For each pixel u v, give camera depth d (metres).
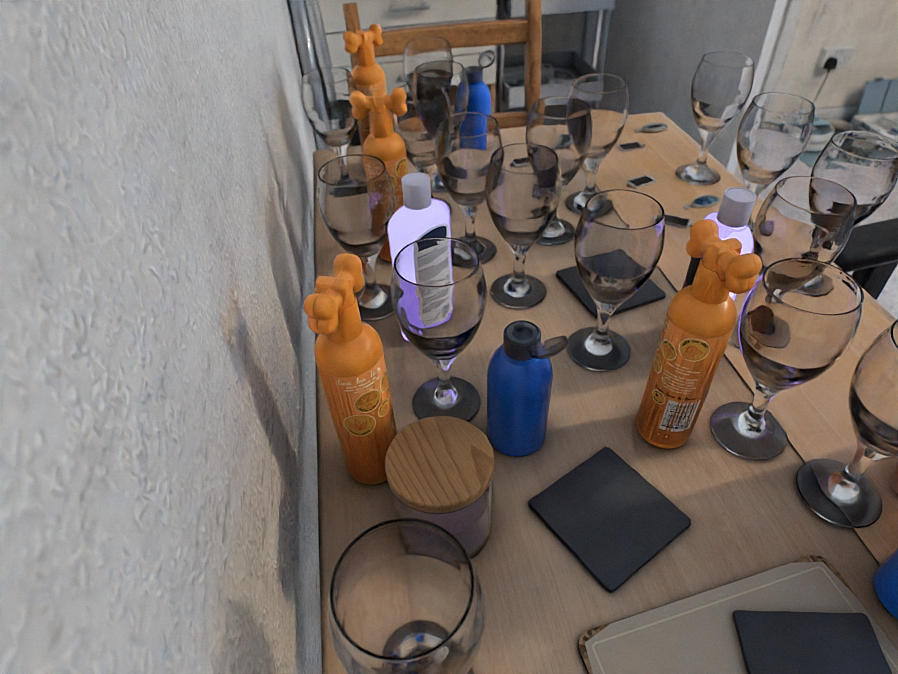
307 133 1.226
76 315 0.199
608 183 0.912
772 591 0.438
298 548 0.503
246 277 0.467
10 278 0.166
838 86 2.664
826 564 0.452
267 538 0.406
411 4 1.786
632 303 0.691
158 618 0.224
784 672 0.391
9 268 0.166
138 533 0.219
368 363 0.425
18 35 0.187
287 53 1.055
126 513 0.213
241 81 0.569
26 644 0.148
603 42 2.027
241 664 0.309
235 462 0.359
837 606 0.428
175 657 0.233
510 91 2.018
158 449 0.250
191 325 0.318
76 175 0.213
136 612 0.208
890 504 0.489
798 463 0.526
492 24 1.144
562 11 1.869
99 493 0.196
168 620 0.232
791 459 0.529
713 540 0.475
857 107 2.747
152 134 0.300
